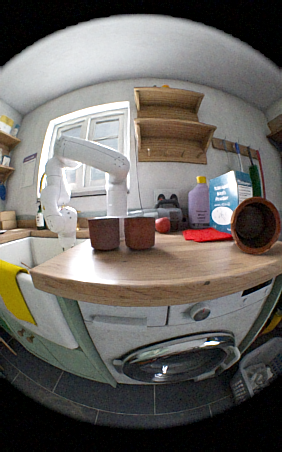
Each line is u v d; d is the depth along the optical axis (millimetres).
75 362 248
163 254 265
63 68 340
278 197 697
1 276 173
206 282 145
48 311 186
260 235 253
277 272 139
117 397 187
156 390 250
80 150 304
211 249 272
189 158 700
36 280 156
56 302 201
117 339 249
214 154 706
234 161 701
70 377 265
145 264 216
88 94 683
